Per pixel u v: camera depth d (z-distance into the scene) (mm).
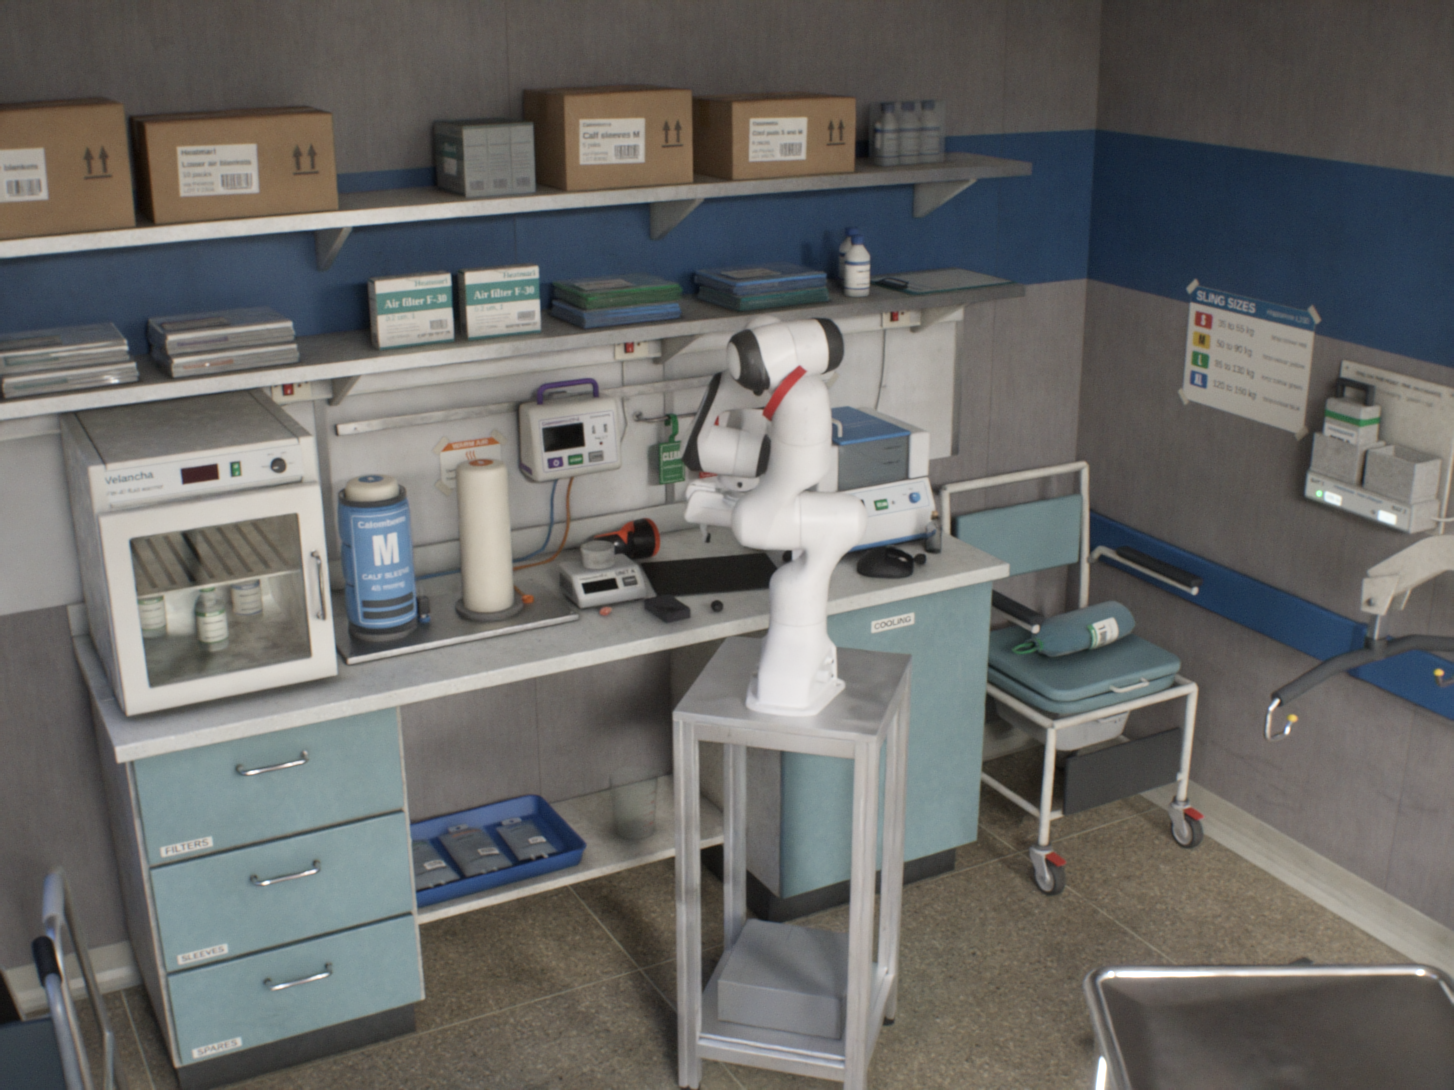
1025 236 4334
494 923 3961
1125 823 4399
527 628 3444
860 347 4179
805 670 3041
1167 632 4415
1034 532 4337
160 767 3005
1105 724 4165
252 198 3090
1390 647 2924
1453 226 3383
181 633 3320
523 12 3512
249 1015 3246
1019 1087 3340
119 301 3289
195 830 3075
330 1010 3332
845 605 3618
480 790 4036
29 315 3212
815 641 3079
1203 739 4351
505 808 3991
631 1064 3433
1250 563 4092
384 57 3399
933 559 3846
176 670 3141
